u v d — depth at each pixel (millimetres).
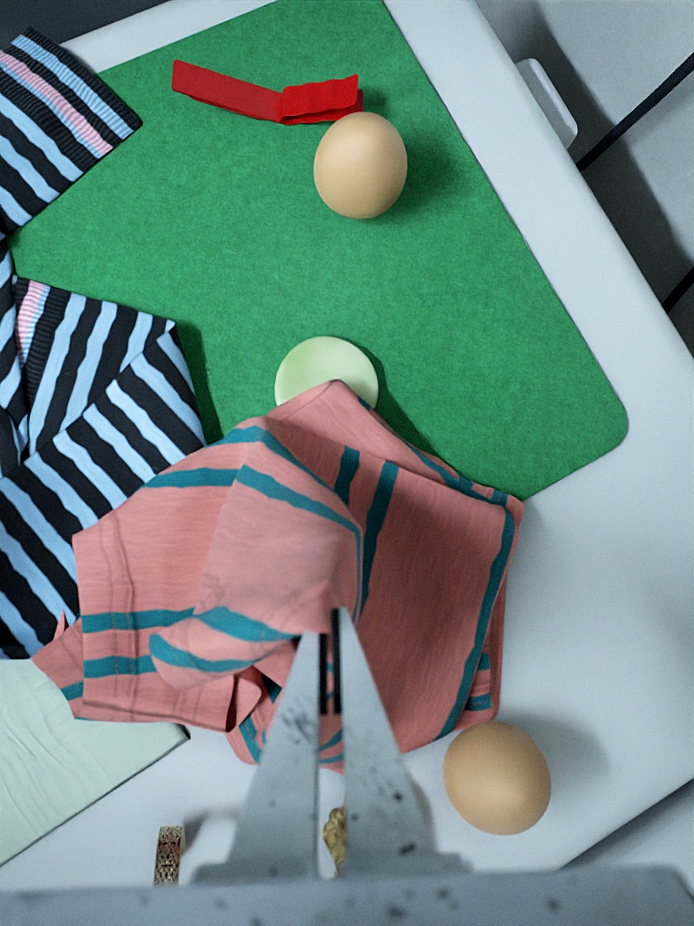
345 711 155
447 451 367
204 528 328
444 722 332
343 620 187
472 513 336
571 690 358
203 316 366
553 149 405
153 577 324
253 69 390
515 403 375
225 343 365
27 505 330
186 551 327
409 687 330
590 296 393
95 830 327
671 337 395
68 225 366
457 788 310
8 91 373
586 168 624
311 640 179
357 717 153
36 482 337
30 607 332
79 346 353
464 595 337
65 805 325
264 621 194
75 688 328
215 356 363
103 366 353
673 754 358
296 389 355
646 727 359
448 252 385
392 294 378
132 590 321
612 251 399
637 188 581
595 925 91
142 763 331
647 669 364
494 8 633
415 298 379
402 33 406
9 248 361
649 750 357
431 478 352
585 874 97
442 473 354
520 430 373
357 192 344
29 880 321
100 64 385
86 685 315
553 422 376
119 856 326
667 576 372
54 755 327
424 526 339
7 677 331
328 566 207
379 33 401
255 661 210
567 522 371
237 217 376
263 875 116
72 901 95
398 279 379
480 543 335
